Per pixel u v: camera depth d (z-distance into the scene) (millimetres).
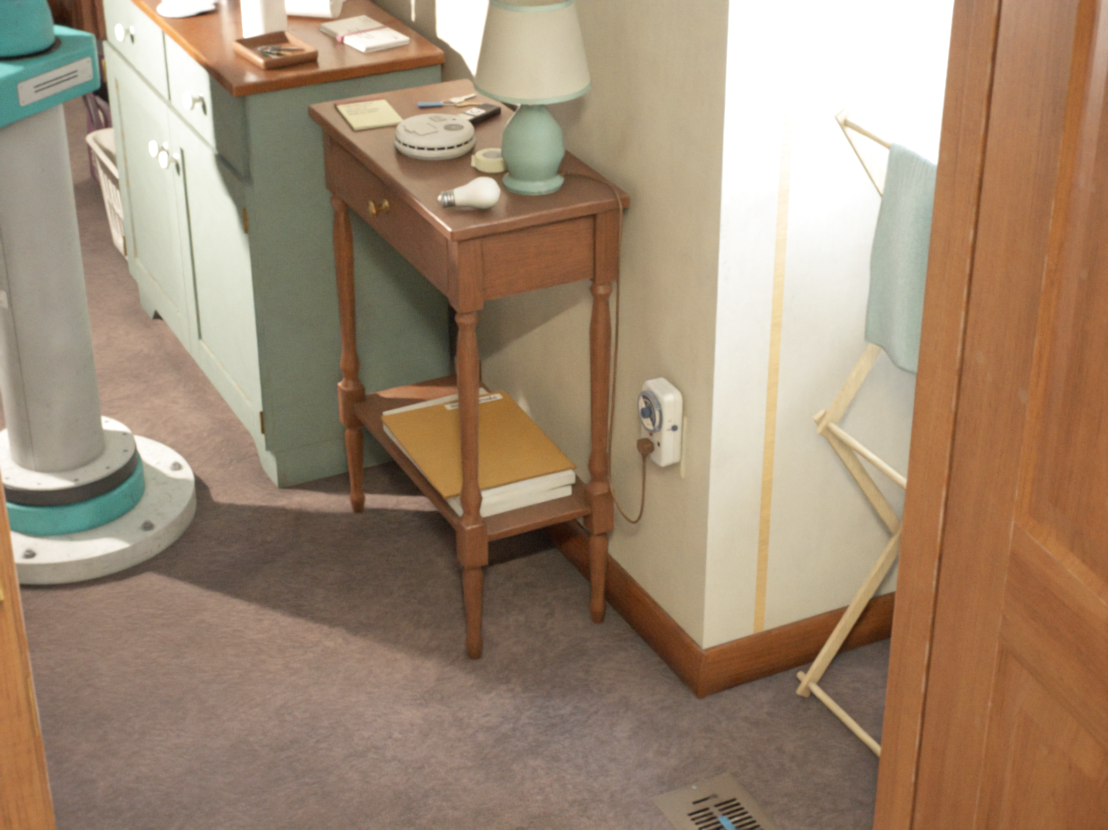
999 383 1921
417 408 3534
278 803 3014
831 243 2972
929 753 2191
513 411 3513
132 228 4393
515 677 3294
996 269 1890
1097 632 1834
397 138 3185
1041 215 1803
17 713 1649
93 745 3138
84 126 5563
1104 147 1697
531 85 2914
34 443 3580
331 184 3423
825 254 2976
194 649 3365
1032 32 1767
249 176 3541
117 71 4186
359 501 3734
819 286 2998
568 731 3168
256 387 3741
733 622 3223
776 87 2803
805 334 3027
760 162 2847
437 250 3040
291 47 3555
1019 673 1994
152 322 4469
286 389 3742
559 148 3022
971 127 1935
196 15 3758
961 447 2010
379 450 3897
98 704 3232
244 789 3043
